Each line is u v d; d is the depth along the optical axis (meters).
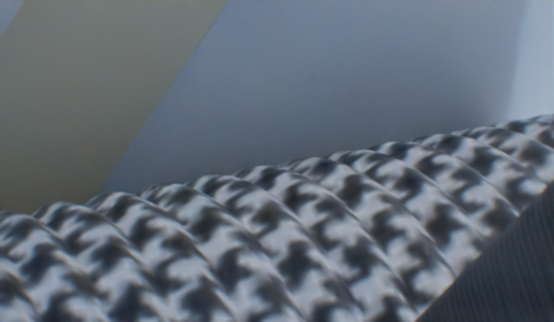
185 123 0.116
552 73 0.130
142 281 0.084
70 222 0.091
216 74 0.114
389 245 0.092
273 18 0.114
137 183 0.117
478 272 0.055
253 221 0.092
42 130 0.110
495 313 0.054
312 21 0.115
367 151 0.105
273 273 0.087
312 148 0.123
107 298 0.083
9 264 0.085
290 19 0.114
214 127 0.117
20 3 0.104
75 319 0.080
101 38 0.108
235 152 0.119
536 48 0.127
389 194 0.096
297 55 0.117
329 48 0.118
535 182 0.099
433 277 0.089
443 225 0.094
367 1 0.117
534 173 0.102
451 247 0.092
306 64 0.117
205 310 0.083
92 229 0.089
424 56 0.122
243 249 0.088
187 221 0.092
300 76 0.118
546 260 0.051
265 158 0.121
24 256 0.086
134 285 0.083
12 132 0.109
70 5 0.105
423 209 0.095
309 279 0.087
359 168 0.103
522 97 0.130
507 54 0.126
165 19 0.109
